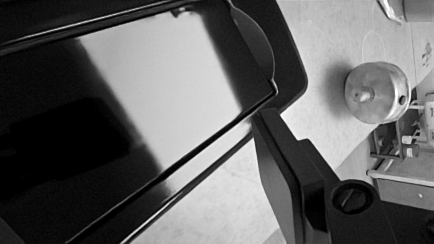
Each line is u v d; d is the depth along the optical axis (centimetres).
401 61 40.9
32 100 7.4
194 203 14.3
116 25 8.9
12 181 7.2
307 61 21.6
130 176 9.5
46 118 7.6
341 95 26.5
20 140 7.3
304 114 21.7
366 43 30.4
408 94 26.0
